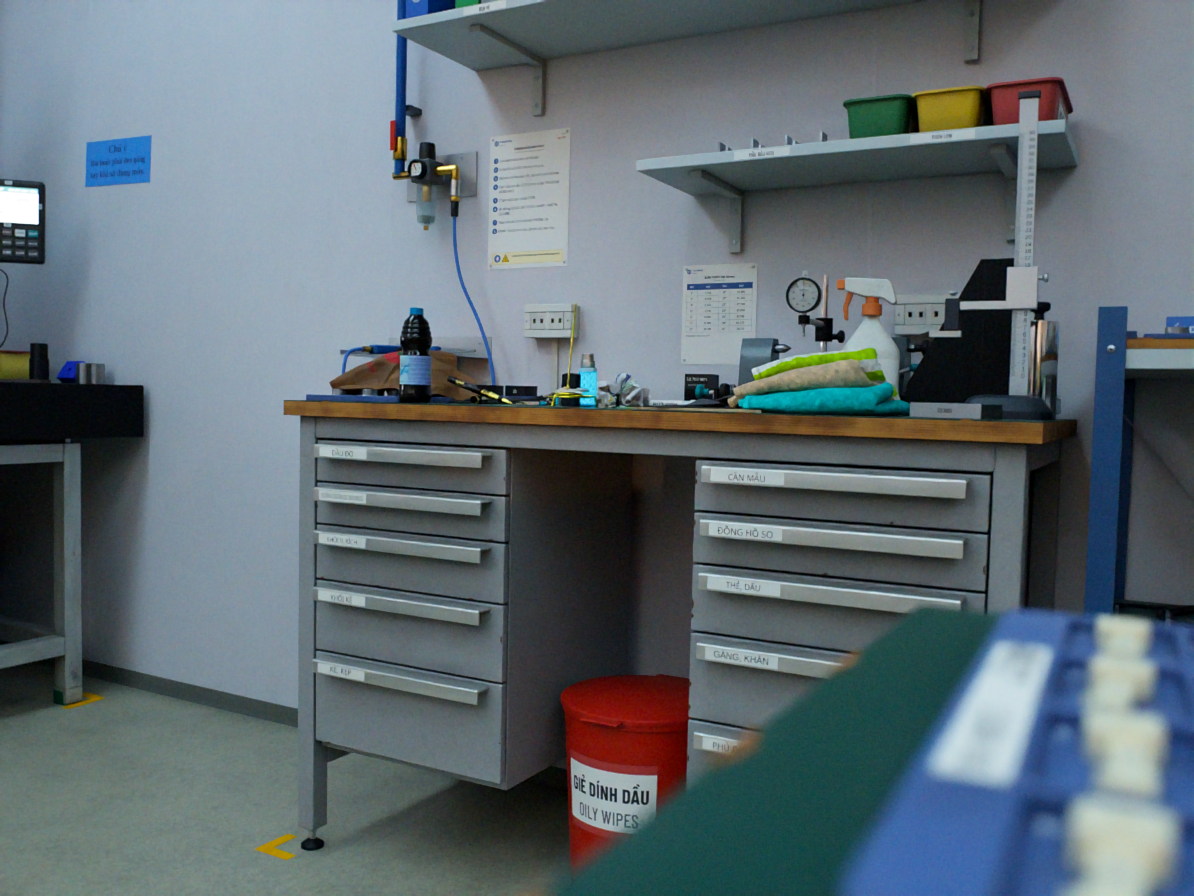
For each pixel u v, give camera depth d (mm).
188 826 2038
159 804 2142
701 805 164
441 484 1767
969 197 1841
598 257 2207
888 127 1688
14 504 3246
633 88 2154
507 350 2326
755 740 195
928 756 168
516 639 1753
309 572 1919
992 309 1516
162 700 2865
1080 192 1753
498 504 1712
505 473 1705
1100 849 133
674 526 2142
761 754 188
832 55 1950
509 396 2065
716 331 2082
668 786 1690
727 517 1518
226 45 2724
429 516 1782
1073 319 1766
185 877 1822
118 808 2114
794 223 1998
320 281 2589
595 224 2208
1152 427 1713
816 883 137
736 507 1511
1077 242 1759
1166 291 1696
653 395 2155
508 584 1730
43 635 2826
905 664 256
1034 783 157
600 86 2191
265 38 2655
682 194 2109
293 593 2670
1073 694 221
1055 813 154
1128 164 1716
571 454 1886
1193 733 187
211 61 2754
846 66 1938
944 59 1853
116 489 2999
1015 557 1326
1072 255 1763
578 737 1731
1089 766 176
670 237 2125
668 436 1557
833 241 1962
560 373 2262
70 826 2018
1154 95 1694
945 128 1646
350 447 1819
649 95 2137
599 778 1703
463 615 1712
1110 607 1337
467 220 2367
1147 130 1701
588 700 1759
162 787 2235
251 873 1846
